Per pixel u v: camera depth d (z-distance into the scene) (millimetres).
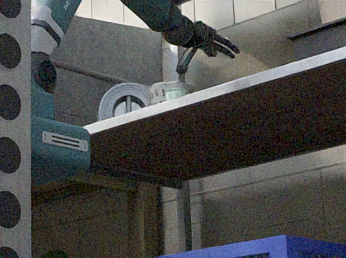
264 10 2773
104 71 2810
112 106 2365
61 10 2008
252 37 2786
